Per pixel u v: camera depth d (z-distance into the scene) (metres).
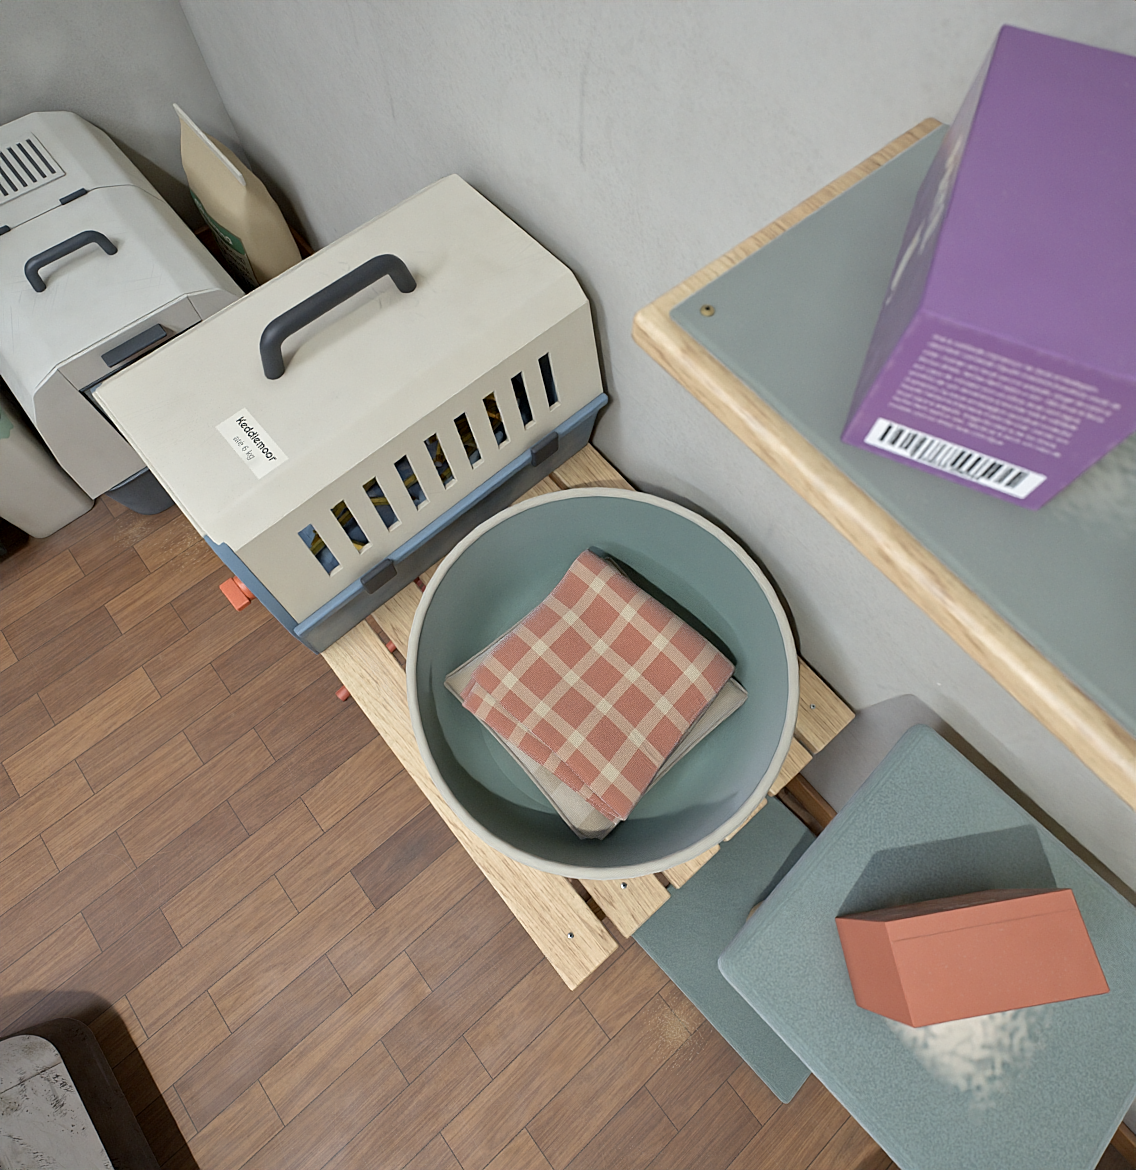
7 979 1.072
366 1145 1.002
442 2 0.663
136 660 1.259
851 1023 0.552
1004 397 0.244
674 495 0.904
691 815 0.765
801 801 1.176
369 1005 1.067
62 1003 1.061
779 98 0.452
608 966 1.092
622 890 0.765
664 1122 1.018
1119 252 0.239
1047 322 0.227
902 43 0.376
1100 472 0.293
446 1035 1.054
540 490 0.945
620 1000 1.075
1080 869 0.596
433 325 0.699
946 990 0.472
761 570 0.844
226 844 1.148
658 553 0.862
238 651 1.269
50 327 1.035
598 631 0.796
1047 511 0.286
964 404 0.254
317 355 0.684
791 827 1.149
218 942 1.095
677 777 0.801
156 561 1.331
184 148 1.331
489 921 1.113
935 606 0.283
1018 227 0.242
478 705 0.778
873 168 0.367
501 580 0.860
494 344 0.704
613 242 0.683
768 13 0.423
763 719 0.773
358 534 0.905
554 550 0.870
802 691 0.849
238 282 1.587
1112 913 0.584
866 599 0.711
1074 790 0.633
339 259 0.730
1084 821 0.648
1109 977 0.566
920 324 0.233
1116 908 0.585
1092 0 0.307
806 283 0.328
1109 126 0.262
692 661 0.776
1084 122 0.263
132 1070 1.031
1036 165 0.254
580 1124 1.015
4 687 1.238
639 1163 1.000
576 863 0.693
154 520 1.363
